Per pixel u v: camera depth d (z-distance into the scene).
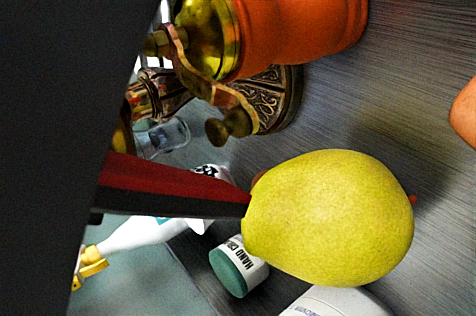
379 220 0.136
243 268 0.394
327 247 0.141
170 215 0.079
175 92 0.207
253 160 0.324
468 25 0.113
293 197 0.152
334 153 0.168
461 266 0.164
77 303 0.476
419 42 0.134
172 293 0.496
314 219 0.144
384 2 0.139
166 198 0.075
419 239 0.184
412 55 0.140
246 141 0.319
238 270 0.390
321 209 0.144
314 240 0.143
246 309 0.449
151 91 0.198
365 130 0.187
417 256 0.191
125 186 0.065
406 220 0.141
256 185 0.180
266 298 0.463
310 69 0.203
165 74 0.203
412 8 0.129
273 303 0.455
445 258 0.172
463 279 0.166
